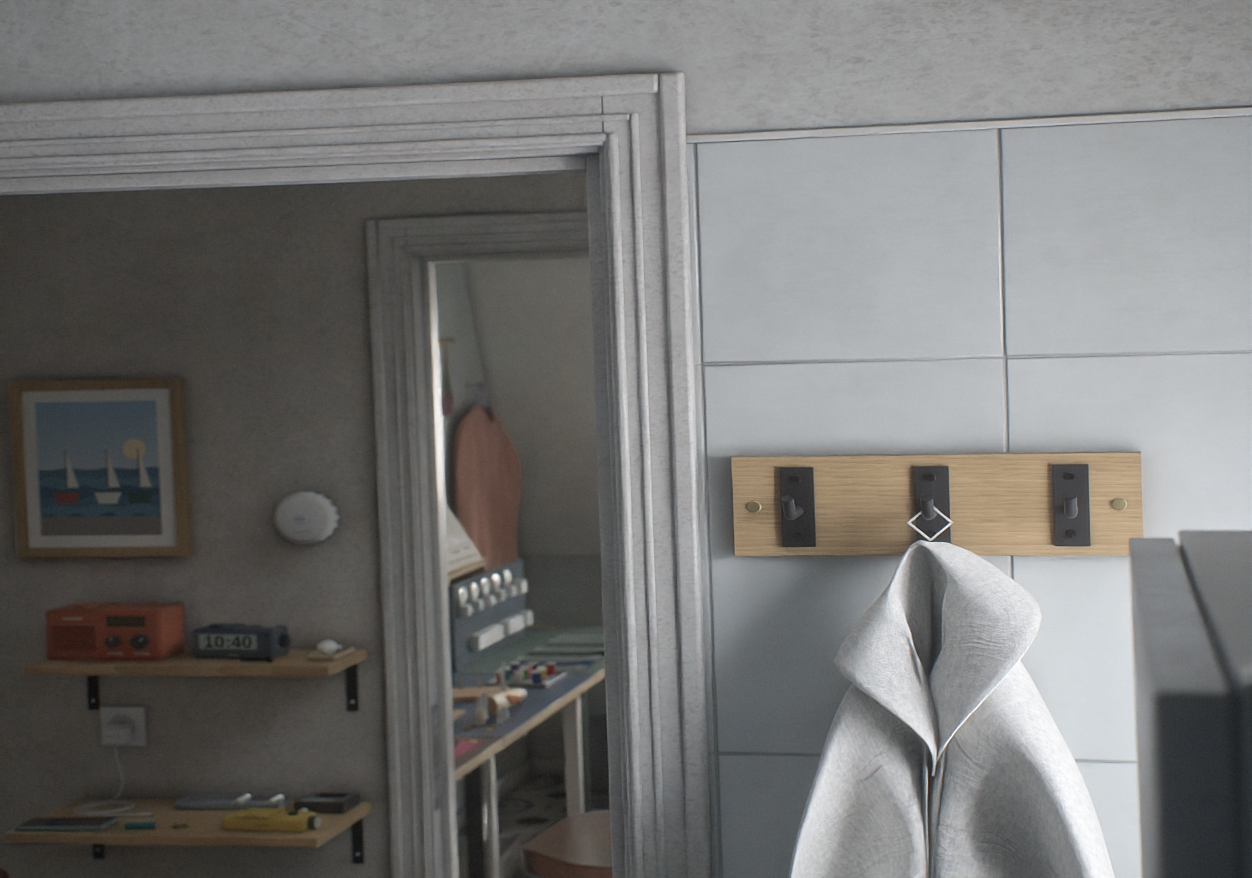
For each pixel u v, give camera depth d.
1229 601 0.657
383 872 3.860
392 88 1.898
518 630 6.799
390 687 3.826
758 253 1.849
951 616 1.731
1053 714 1.818
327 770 3.872
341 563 3.846
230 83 1.942
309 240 3.827
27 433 3.938
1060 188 1.794
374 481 3.826
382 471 3.808
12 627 3.984
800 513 1.810
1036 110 1.797
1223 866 0.511
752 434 1.859
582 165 1.895
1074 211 1.793
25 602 3.976
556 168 1.900
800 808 1.867
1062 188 1.794
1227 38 1.763
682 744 1.879
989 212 1.807
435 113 1.896
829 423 1.844
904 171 1.820
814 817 1.757
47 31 1.975
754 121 1.846
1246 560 0.772
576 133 1.870
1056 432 1.806
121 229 3.899
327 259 3.822
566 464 7.631
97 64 1.967
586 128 1.868
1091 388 1.798
